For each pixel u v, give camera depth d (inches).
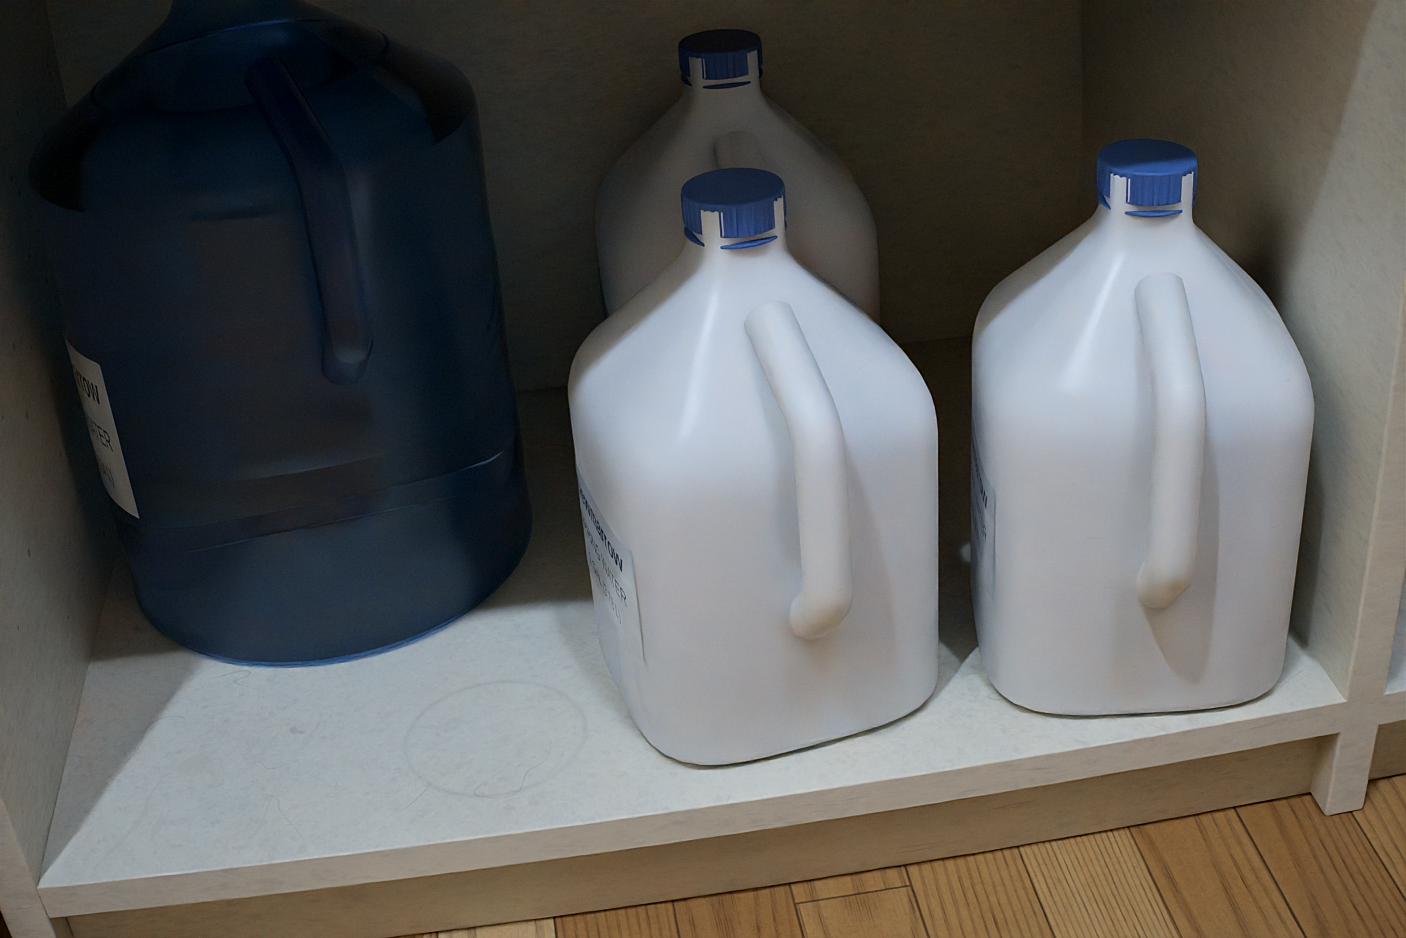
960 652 34.66
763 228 29.46
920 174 43.82
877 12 41.57
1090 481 29.86
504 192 42.59
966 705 33.24
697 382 29.28
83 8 38.81
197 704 34.84
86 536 37.55
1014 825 33.72
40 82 37.64
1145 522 30.20
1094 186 43.44
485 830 31.16
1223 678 31.90
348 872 31.05
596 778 32.20
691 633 30.51
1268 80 32.11
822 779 31.74
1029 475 30.20
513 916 33.14
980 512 32.60
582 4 40.53
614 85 41.63
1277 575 31.01
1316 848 33.14
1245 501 29.96
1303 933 31.26
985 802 33.31
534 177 42.50
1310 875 32.53
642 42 41.19
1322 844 33.22
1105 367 29.50
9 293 33.80
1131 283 29.75
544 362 45.00
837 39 41.79
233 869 30.69
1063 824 33.90
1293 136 31.41
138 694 35.24
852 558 30.54
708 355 29.39
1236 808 34.36
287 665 35.81
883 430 29.71
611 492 30.29
